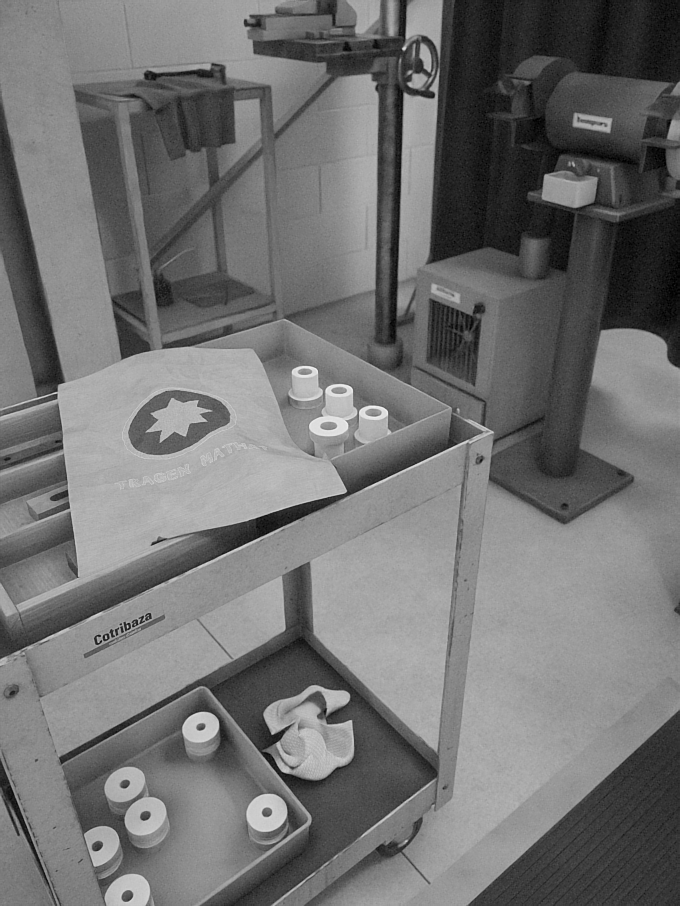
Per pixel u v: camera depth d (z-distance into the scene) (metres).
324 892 1.269
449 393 2.422
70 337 2.345
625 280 2.564
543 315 2.311
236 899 1.075
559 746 1.504
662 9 2.139
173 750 1.287
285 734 1.264
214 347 1.053
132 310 2.610
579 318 1.972
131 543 0.729
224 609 1.825
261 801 1.153
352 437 0.941
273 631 1.764
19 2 1.901
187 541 0.718
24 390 2.481
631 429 2.520
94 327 2.381
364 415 0.900
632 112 1.645
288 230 3.164
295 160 3.047
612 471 2.260
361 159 3.247
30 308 2.621
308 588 1.420
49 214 2.156
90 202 2.213
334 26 2.131
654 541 2.034
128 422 0.894
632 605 1.832
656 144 1.548
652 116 1.633
